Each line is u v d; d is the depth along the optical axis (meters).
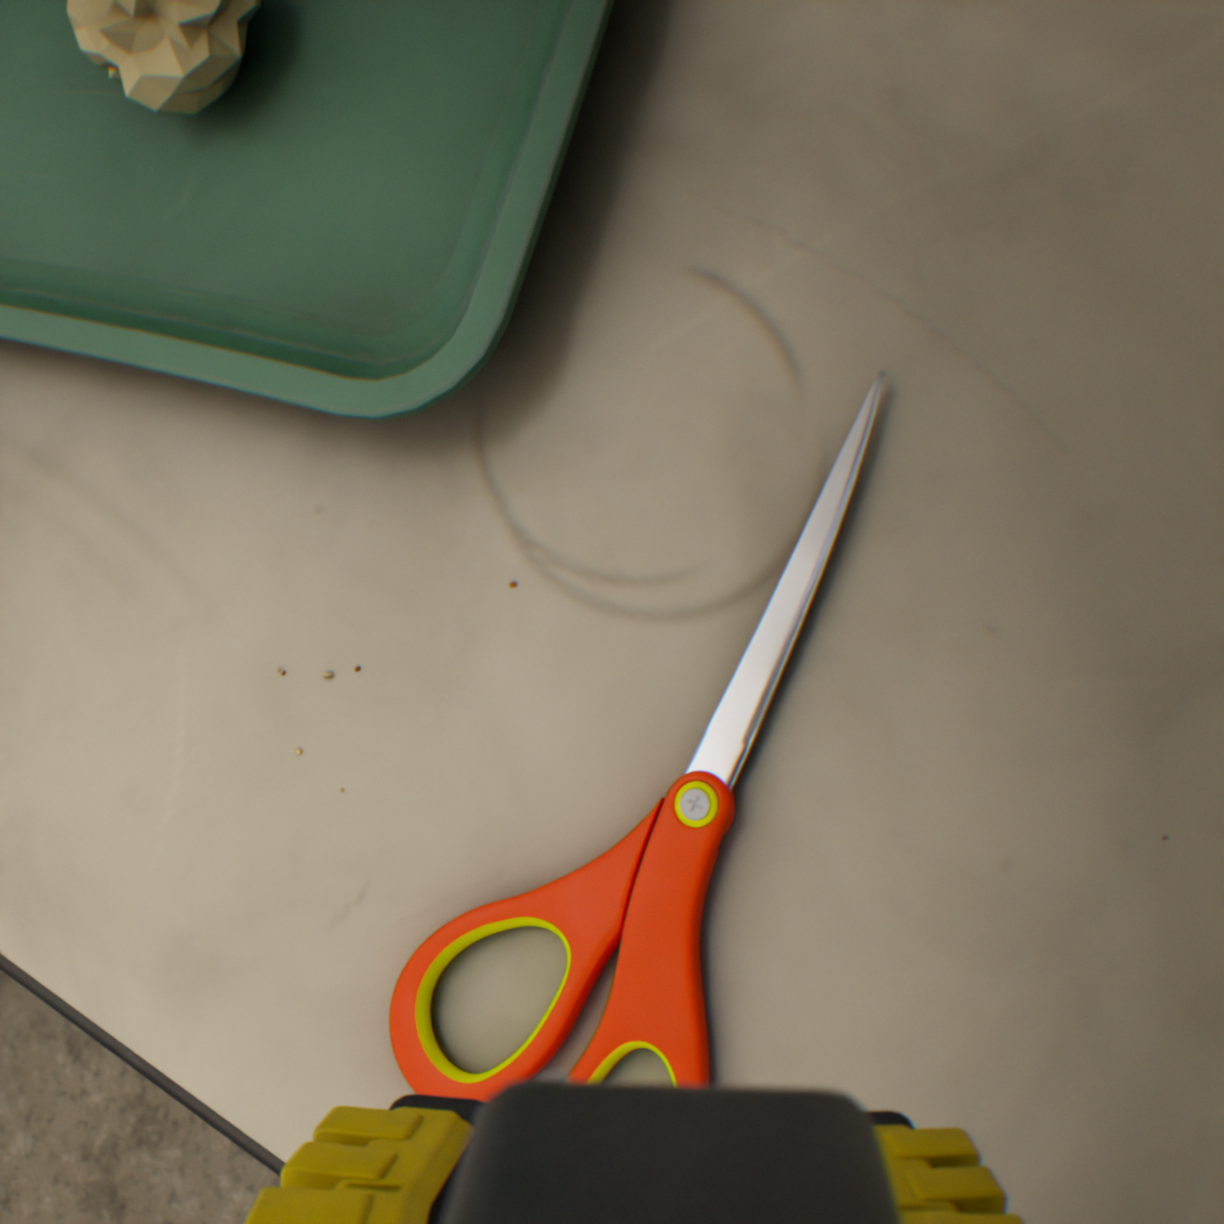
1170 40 0.227
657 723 0.309
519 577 0.327
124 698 0.386
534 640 0.325
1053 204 0.247
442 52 0.332
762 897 0.296
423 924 0.339
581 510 0.319
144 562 0.384
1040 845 0.261
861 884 0.284
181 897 0.375
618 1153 0.074
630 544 0.313
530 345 0.325
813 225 0.284
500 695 0.330
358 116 0.346
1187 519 0.237
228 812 0.368
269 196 0.361
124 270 0.386
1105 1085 0.251
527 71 0.317
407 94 0.338
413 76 0.337
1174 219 0.230
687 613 0.305
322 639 0.355
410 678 0.342
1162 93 0.228
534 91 0.314
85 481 0.396
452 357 0.313
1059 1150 0.257
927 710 0.275
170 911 0.377
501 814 0.329
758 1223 0.065
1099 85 0.236
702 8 0.294
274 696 0.362
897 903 0.279
